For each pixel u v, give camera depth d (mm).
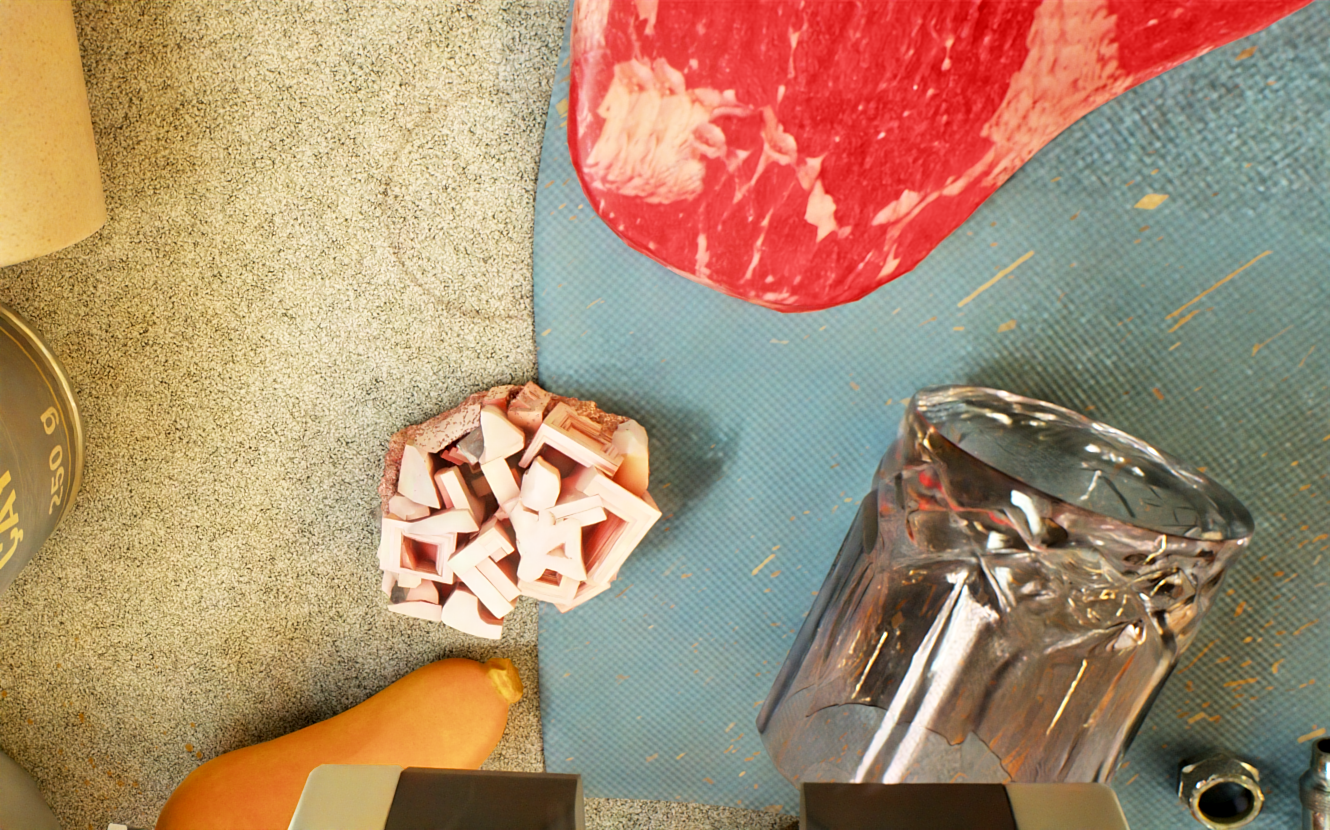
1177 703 469
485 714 496
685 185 430
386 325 483
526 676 516
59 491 504
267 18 458
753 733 503
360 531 510
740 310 456
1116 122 417
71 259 499
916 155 414
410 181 466
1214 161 415
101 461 522
